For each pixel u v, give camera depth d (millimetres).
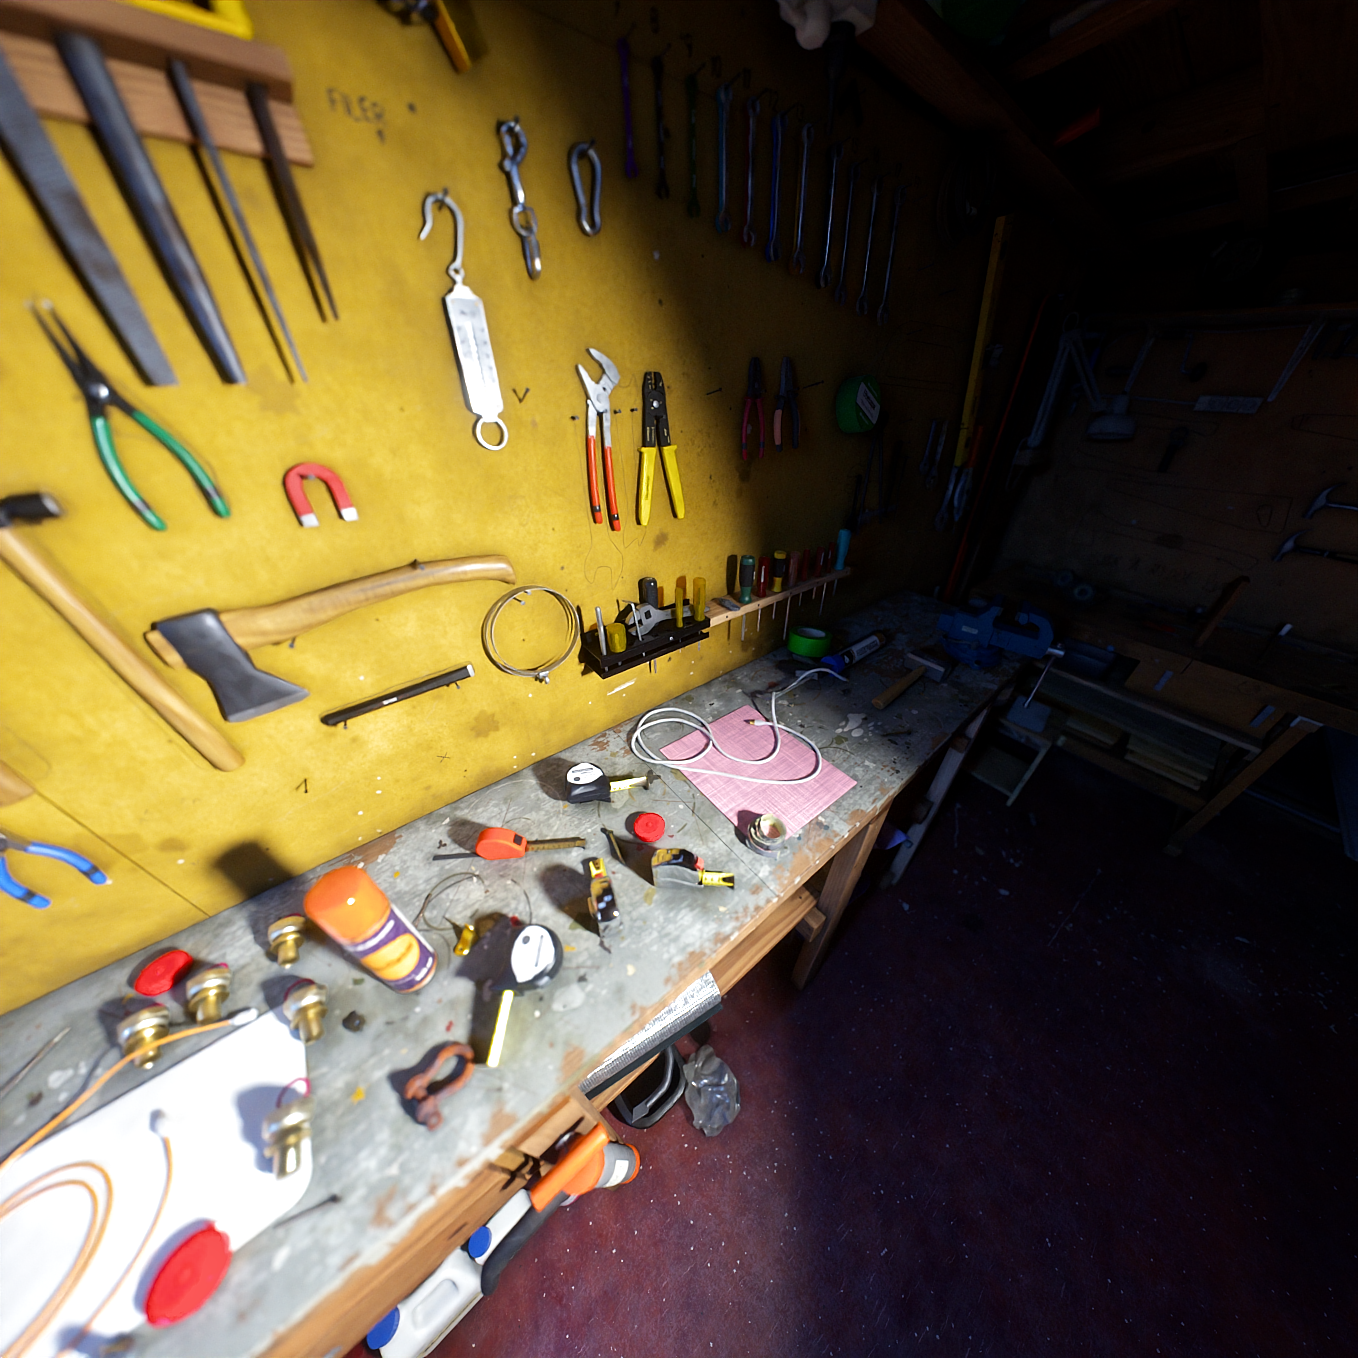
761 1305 835
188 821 504
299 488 429
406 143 372
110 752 431
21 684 370
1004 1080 1136
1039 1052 1185
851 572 1258
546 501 615
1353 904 1519
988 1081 1135
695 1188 975
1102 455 1911
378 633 552
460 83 374
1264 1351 769
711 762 828
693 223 560
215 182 319
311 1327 355
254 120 310
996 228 931
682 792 769
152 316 330
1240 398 1519
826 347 808
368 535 497
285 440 415
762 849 671
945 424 1199
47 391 313
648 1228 922
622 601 761
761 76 524
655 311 584
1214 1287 835
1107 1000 1288
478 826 702
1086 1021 1244
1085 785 2034
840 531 1048
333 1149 387
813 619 1240
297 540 457
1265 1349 771
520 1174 533
